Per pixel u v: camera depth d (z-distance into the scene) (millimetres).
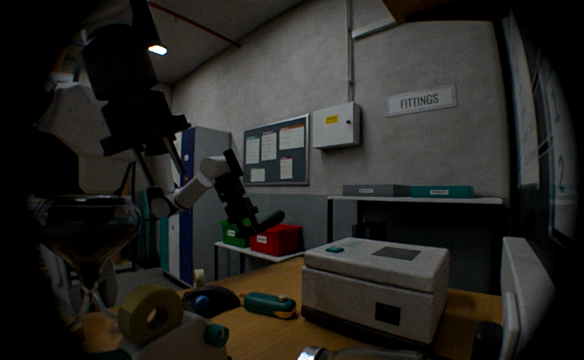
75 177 501
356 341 376
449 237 1397
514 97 428
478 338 177
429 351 311
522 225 385
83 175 514
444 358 305
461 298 518
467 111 1351
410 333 327
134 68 283
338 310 399
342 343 371
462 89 1367
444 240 1414
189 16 2353
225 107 2948
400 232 1586
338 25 1940
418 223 1516
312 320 431
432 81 1479
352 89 1847
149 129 314
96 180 547
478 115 1313
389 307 346
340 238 1872
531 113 269
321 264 423
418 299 324
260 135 2492
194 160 2497
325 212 1968
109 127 290
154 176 813
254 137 2551
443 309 419
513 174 457
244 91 2715
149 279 2863
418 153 1531
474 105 1326
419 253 430
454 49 1390
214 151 2678
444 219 1420
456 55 1384
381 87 1699
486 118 1286
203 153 2576
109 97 293
